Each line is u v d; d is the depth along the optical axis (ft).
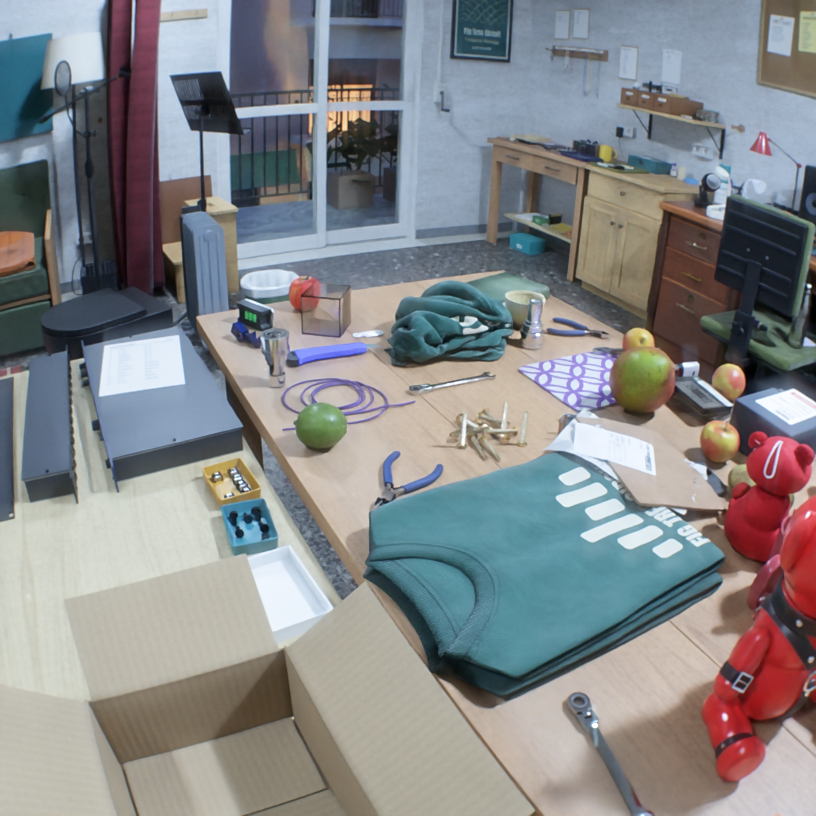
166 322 7.965
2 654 2.036
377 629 1.645
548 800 1.617
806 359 7.477
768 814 1.490
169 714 1.661
